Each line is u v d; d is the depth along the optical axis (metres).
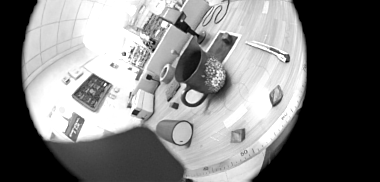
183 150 0.181
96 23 2.373
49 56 0.746
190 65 0.249
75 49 1.777
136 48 7.520
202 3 0.457
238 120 0.115
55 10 0.449
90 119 0.934
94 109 1.088
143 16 6.738
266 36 0.105
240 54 0.180
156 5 6.396
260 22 0.123
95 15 2.044
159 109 0.466
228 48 0.229
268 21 0.094
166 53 0.597
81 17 1.454
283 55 0.054
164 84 0.579
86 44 2.375
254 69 0.128
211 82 0.161
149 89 0.721
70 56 1.495
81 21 1.545
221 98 0.186
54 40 0.798
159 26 7.197
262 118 0.067
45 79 0.538
